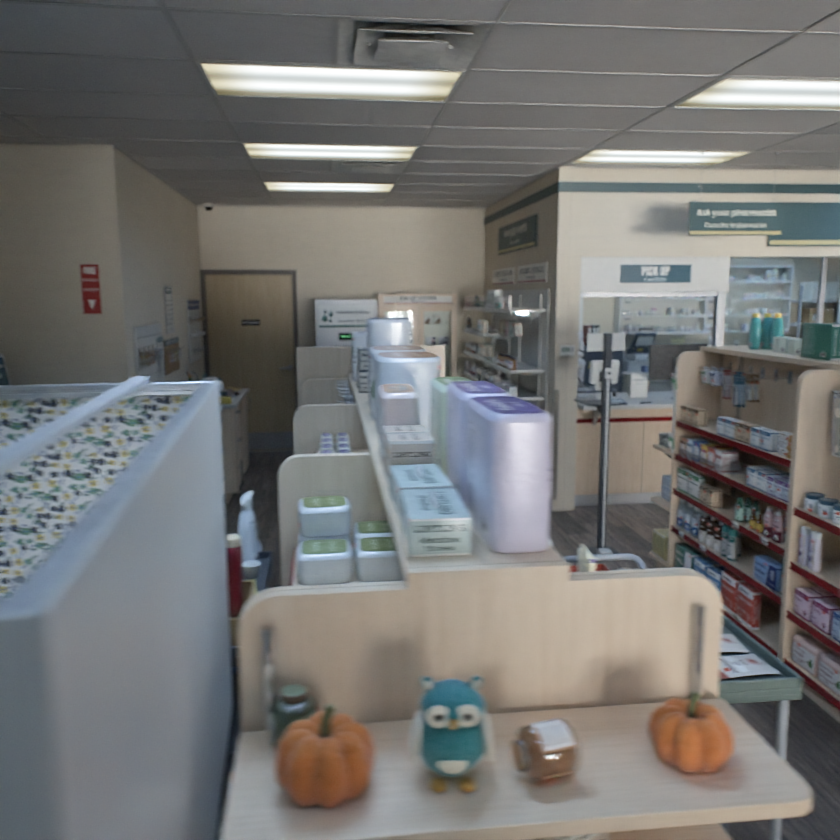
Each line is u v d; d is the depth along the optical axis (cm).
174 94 396.5
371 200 839.6
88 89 389.9
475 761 121.8
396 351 298.1
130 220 573.2
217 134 496.6
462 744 119.6
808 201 655.1
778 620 414.9
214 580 172.3
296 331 907.6
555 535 601.0
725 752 125.5
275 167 623.7
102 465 196.9
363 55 333.3
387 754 130.5
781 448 373.9
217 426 191.4
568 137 510.1
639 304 1141.0
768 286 1161.5
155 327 637.8
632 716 141.9
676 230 644.9
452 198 825.6
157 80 373.2
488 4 277.2
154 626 96.1
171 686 108.0
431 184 716.8
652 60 344.6
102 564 70.5
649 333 1100.4
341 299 891.5
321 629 138.4
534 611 143.0
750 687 194.9
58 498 196.3
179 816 112.4
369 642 139.9
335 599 137.9
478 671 143.4
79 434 194.8
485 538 153.6
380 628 139.8
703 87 387.6
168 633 106.7
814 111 444.5
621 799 118.8
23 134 498.5
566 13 286.4
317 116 447.3
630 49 328.9
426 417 265.5
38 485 195.0
